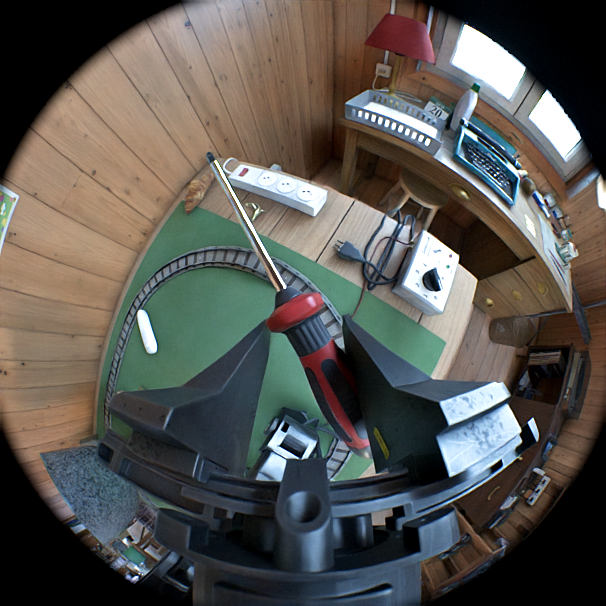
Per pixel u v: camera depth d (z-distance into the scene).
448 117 0.345
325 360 0.086
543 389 0.567
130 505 0.141
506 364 0.900
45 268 0.154
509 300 0.642
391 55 0.282
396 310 0.364
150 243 0.452
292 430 0.233
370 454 0.082
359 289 0.377
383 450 0.054
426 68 0.265
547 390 0.517
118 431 0.366
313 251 0.400
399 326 0.359
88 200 0.210
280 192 0.389
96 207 0.243
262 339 0.090
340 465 0.315
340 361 0.088
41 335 0.165
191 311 0.401
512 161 0.272
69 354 0.278
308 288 0.382
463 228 1.098
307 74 0.453
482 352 0.952
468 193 0.431
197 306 0.401
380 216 0.401
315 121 0.794
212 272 0.411
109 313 0.420
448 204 1.021
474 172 0.364
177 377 0.380
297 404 0.352
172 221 0.452
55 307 0.210
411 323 0.357
